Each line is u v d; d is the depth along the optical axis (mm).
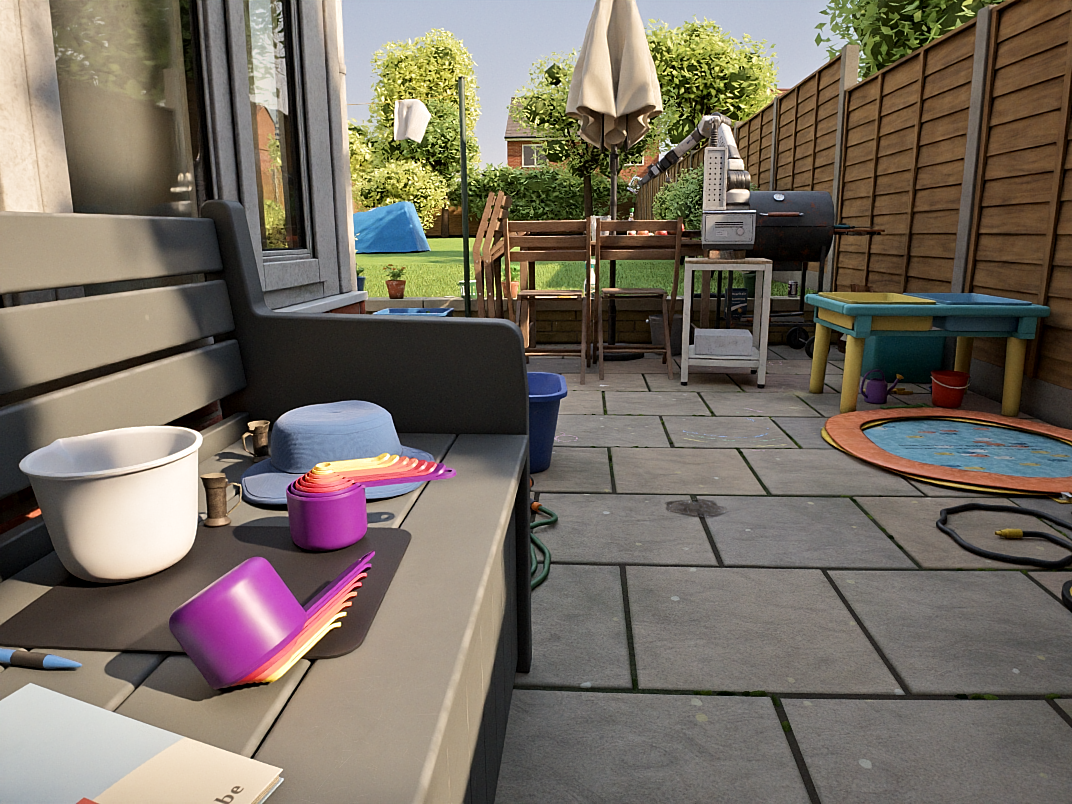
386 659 501
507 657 1013
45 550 677
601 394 3315
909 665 1183
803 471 2192
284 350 1086
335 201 1802
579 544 1697
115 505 568
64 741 400
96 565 581
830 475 2151
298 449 810
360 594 589
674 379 3636
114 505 568
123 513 573
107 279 794
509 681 1043
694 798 910
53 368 699
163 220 913
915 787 914
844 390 2864
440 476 707
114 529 574
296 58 1551
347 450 817
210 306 1014
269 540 697
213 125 1213
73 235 743
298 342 1081
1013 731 1011
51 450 629
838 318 2947
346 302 1785
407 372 1078
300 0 1535
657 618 1360
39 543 669
